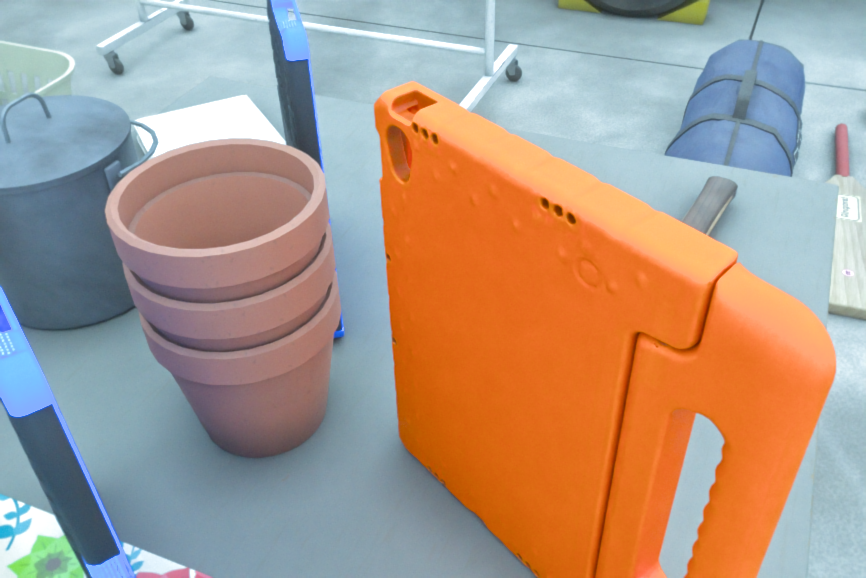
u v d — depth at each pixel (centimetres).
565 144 91.9
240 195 56.3
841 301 180.8
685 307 30.9
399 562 52.2
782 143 194.6
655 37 300.3
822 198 82.3
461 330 45.0
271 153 54.3
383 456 58.7
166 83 281.6
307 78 53.1
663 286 31.4
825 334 28.2
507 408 44.7
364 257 76.9
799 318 28.2
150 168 52.5
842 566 135.4
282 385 53.4
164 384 64.8
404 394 54.7
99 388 64.7
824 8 316.0
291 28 52.3
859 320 180.7
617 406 37.0
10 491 57.3
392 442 59.7
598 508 41.7
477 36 305.7
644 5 308.1
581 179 34.9
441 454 54.1
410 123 40.7
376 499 55.9
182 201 54.9
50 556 53.1
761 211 80.9
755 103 202.9
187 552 53.2
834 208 80.9
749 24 306.7
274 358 50.9
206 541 53.7
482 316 42.7
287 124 64.0
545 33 306.0
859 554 137.0
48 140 64.6
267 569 52.0
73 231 64.7
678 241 31.4
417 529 54.0
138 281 49.4
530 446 44.5
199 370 50.8
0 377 28.9
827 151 235.6
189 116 94.7
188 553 53.1
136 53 301.5
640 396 35.2
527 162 36.2
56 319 69.0
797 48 289.3
